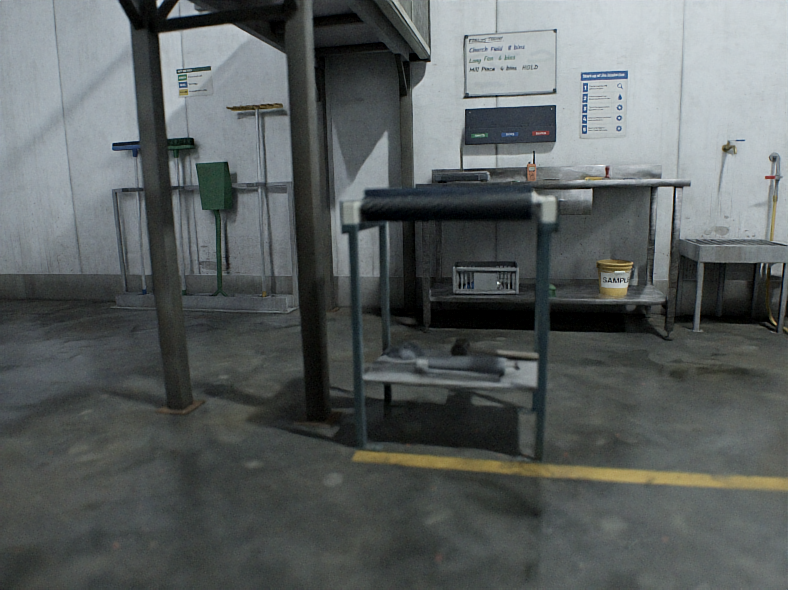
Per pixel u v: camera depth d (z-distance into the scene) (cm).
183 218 432.3
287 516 149.0
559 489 158.7
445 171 374.8
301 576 124.9
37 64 434.8
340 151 394.3
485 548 133.4
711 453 175.6
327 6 276.3
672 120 343.1
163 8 206.6
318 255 199.7
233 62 398.5
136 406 229.5
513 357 201.4
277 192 410.8
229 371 273.3
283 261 420.7
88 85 428.1
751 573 119.1
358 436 187.1
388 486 163.5
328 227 394.2
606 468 169.5
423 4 333.6
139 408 227.3
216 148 414.6
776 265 345.9
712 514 142.5
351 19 289.7
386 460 179.5
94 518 148.1
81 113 434.4
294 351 305.3
